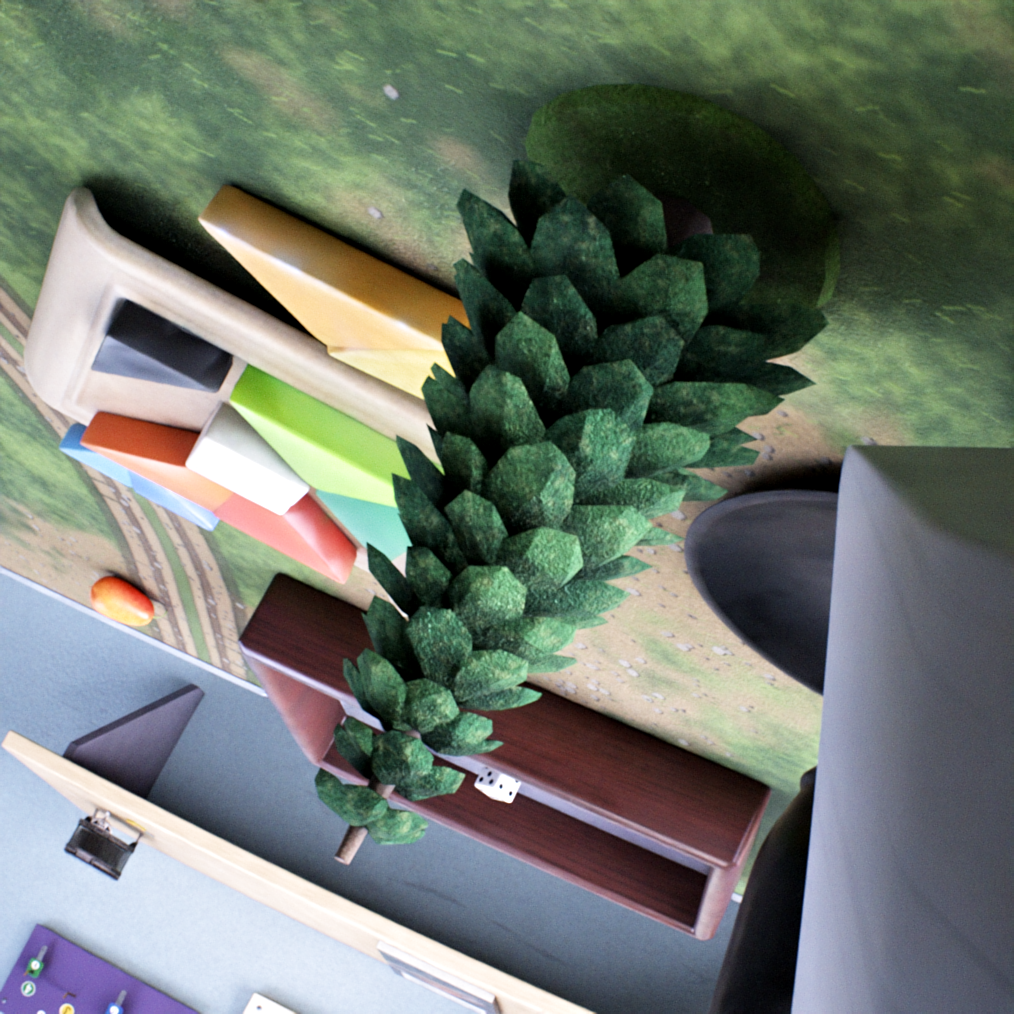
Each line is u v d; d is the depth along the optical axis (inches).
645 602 22.33
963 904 2.48
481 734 11.63
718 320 12.45
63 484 31.13
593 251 11.92
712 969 90.69
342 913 80.94
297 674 28.53
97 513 31.83
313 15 13.56
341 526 24.00
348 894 95.16
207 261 19.04
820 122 11.87
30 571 40.19
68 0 15.03
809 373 15.15
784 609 19.99
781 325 12.40
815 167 12.38
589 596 11.91
